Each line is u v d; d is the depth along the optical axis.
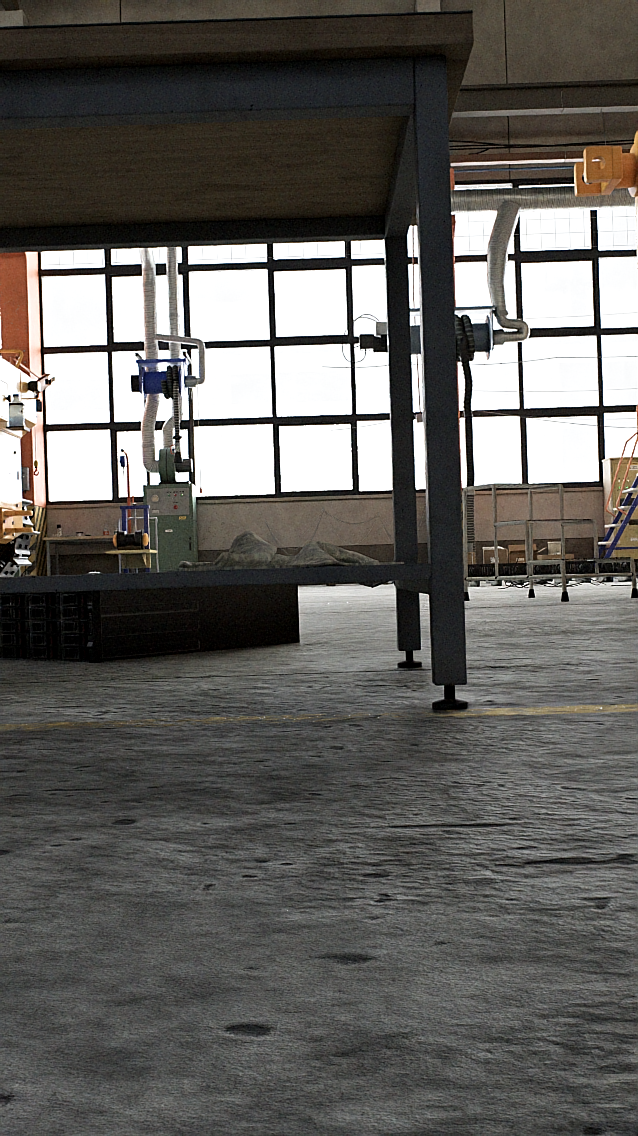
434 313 1.550
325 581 1.550
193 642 2.898
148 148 1.855
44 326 18.884
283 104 1.551
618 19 18.582
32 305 18.104
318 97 1.551
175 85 1.552
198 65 1.552
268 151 1.885
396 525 2.240
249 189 2.068
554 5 18.586
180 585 1.550
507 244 17.095
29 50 1.523
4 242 2.243
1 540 9.641
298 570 1.550
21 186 2.013
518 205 17.178
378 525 18.576
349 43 1.521
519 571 11.760
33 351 18.070
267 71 1.552
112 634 2.713
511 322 17.063
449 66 1.589
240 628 3.017
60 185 2.014
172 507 17.994
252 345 18.576
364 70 1.551
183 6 18.606
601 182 6.768
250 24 1.522
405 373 2.240
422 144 1.551
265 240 2.254
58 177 1.974
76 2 18.612
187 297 18.585
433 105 1.551
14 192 2.043
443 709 1.550
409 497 2.240
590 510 18.566
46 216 2.183
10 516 9.418
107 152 1.866
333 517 18.577
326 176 2.013
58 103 1.552
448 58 1.563
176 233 2.242
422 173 1.551
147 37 1.522
